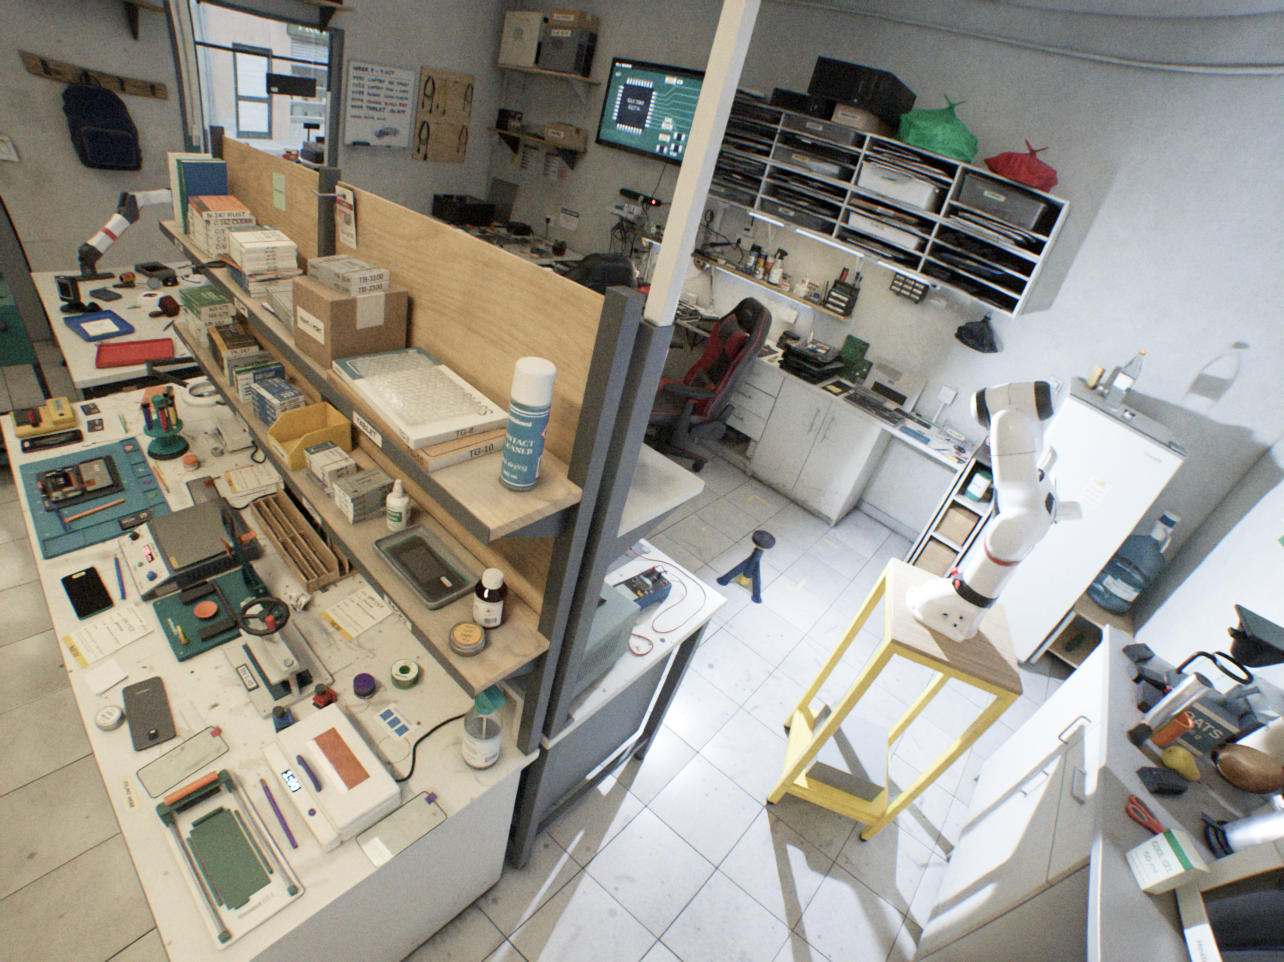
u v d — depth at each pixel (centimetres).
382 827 86.2
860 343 341.2
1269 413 217.2
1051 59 228.2
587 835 166.7
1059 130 236.6
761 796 190.6
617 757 174.3
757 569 273.1
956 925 133.4
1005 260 273.9
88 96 258.1
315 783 81.2
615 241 433.9
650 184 398.0
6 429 135.2
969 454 301.0
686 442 393.4
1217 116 200.8
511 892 147.1
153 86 280.4
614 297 57.9
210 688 96.4
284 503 137.4
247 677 99.0
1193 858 84.7
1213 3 188.0
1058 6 217.2
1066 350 268.5
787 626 266.4
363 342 80.8
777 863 170.7
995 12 235.1
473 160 477.3
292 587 121.6
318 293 74.5
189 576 112.3
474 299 75.9
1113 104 219.6
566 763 143.2
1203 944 80.0
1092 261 247.0
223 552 117.4
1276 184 196.8
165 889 68.9
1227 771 116.0
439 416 70.4
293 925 70.3
